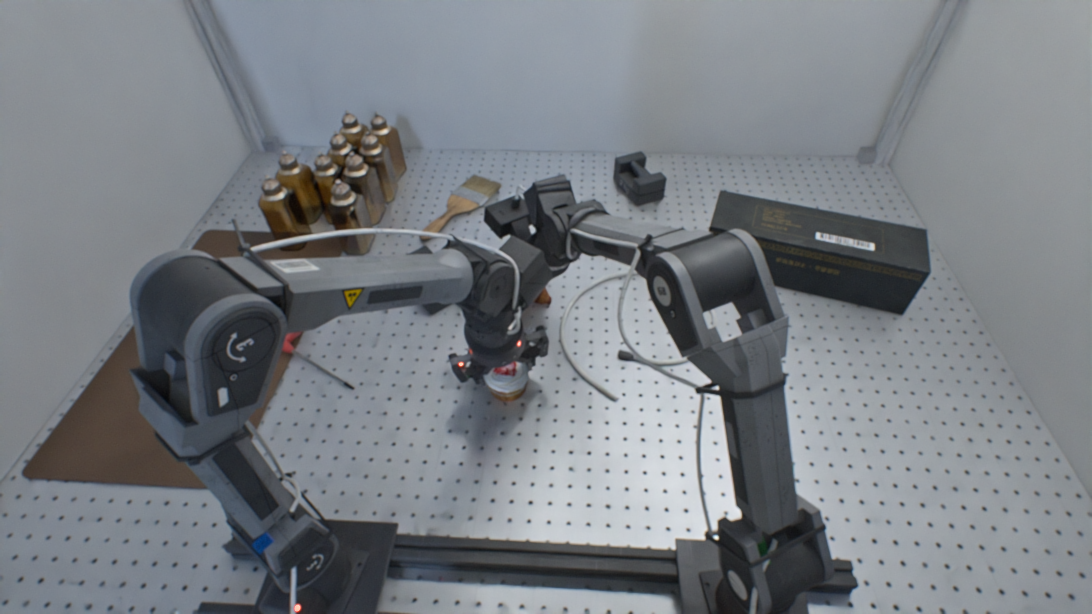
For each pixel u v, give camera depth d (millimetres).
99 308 932
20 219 799
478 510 746
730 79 1174
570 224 691
